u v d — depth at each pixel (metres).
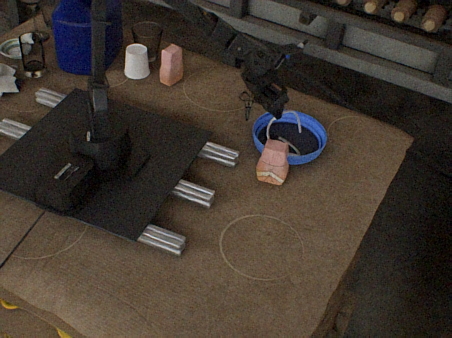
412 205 2.645
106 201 1.213
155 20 3.724
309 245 1.213
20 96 1.518
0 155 1.347
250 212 1.270
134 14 3.762
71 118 1.407
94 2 1.062
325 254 1.200
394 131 1.524
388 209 2.616
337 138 1.482
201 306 1.084
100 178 1.249
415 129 3.069
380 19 2.053
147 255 1.163
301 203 1.302
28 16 3.648
